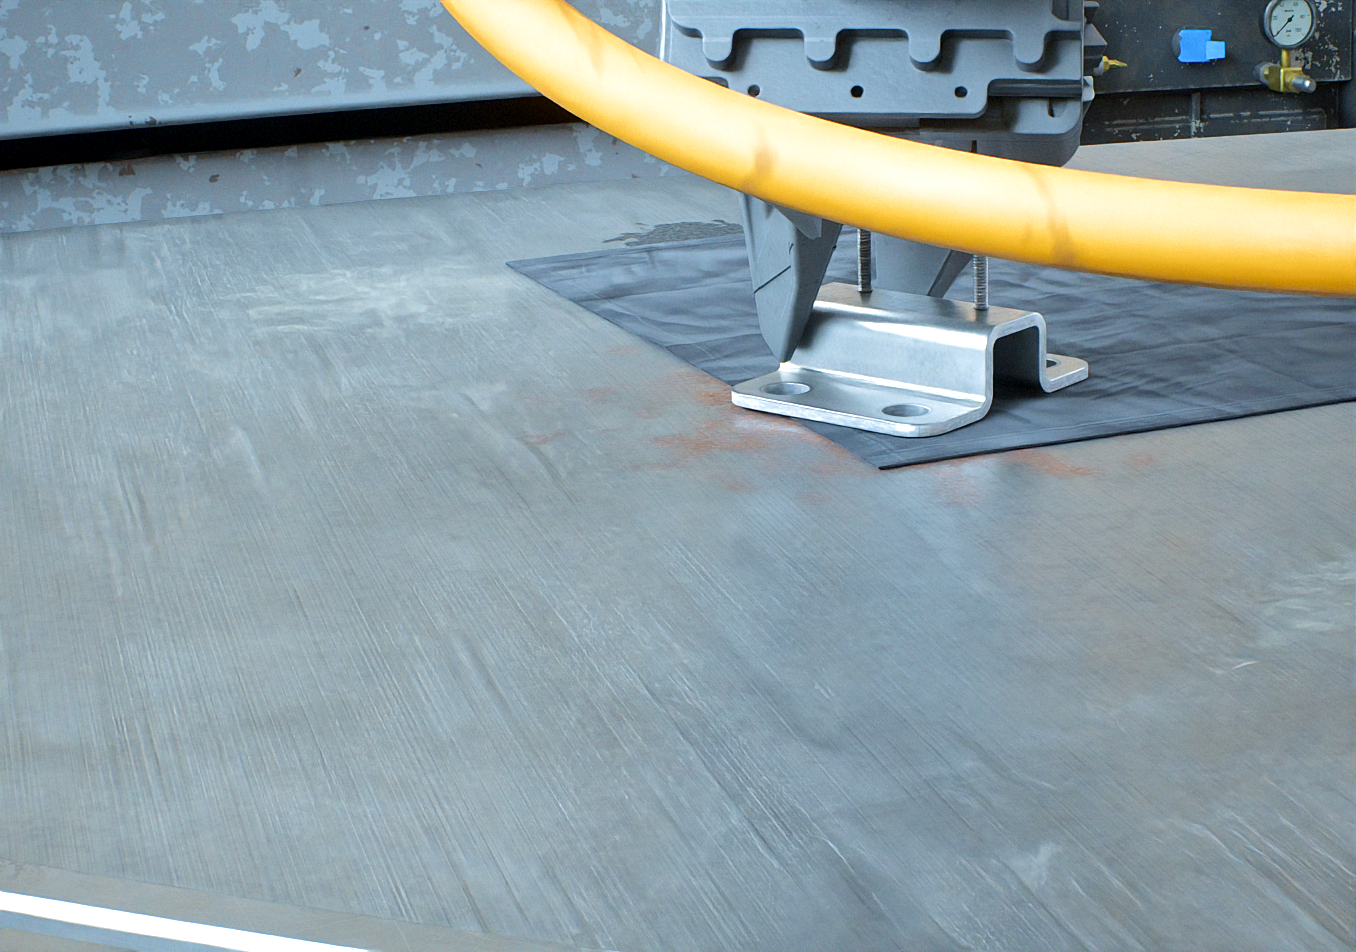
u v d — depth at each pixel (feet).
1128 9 9.390
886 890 1.356
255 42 3.266
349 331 2.554
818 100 1.740
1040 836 1.412
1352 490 1.981
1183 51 9.427
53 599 1.823
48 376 2.424
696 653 1.693
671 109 0.703
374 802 1.480
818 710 1.595
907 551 1.876
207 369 2.430
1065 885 1.353
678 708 1.604
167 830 1.447
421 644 1.722
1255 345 2.393
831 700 1.610
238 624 1.767
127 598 1.822
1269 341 2.406
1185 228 0.638
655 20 3.394
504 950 1.077
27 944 1.086
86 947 1.084
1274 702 1.582
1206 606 1.748
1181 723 1.556
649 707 1.607
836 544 1.895
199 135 4.764
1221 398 2.223
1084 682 1.625
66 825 1.455
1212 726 1.550
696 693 1.627
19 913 1.129
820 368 2.277
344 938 1.090
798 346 2.287
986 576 1.819
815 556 1.871
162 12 3.225
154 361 2.465
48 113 3.219
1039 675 1.638
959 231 0.665
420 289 2.720
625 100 0.712
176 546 1.931
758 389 2.242
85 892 1.135
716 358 2.397
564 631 1.739
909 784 1.485
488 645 1.717
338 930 1.097
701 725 1.578
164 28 3.231
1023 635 1.707
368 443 2.178
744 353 2.411
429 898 1.360
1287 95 9.749
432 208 3.134
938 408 2.170
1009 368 2.249
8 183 3.314
